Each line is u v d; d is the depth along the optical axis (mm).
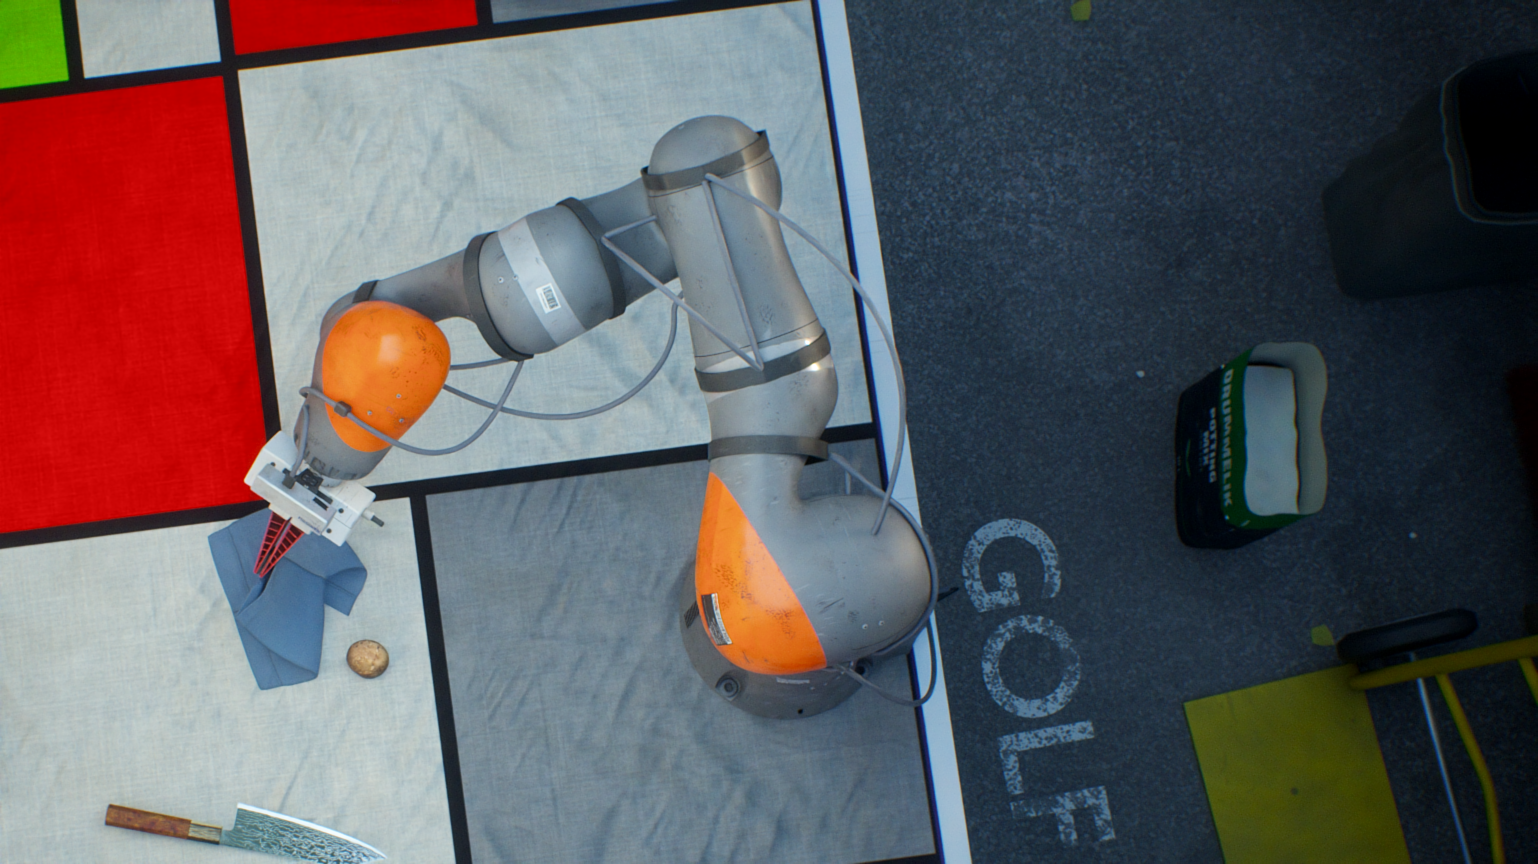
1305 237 3912
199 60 3024
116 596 2953
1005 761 3821
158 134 3014
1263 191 3920
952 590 2965
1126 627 3845
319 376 2666
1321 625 3843
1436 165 3451
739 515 2538
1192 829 3812
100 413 2977
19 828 2923
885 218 3914
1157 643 3843
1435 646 3843
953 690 3834
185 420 2976
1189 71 3941
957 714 3830
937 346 3892
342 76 3022
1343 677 3829
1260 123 3932
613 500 2967
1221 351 3892
